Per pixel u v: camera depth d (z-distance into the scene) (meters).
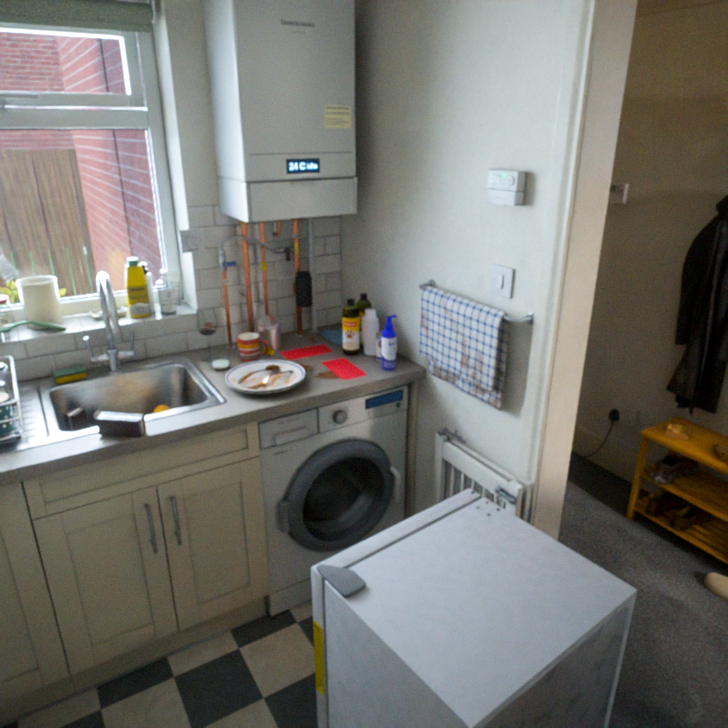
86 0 1.801
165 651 2.042
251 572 2.044
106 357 2.052
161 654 2.037
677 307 2.674
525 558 1.257
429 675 0.988
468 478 1.943
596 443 3.199
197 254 2.176
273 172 1.934
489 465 1.834
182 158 2.048
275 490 2.023
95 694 1.916
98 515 1.689
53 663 1.764
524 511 1.741
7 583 1.624
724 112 2.140
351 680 1.201
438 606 1.131
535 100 1.475
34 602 1.673
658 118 2.583
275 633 2.146
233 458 1.861
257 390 1.852
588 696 1.179
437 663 1.011
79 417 1.898
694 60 2.409
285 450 1.991
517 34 1.483
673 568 2.459
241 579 2.041
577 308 1.565
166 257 2.293
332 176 2.049
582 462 3.240
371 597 1.153
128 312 2.229
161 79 2.060
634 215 2.769
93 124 2.026
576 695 1.136
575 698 1.138
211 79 1.976
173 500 1.749
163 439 1.675
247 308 2.290
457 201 1.797
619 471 3.104
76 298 2.196
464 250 1.813
